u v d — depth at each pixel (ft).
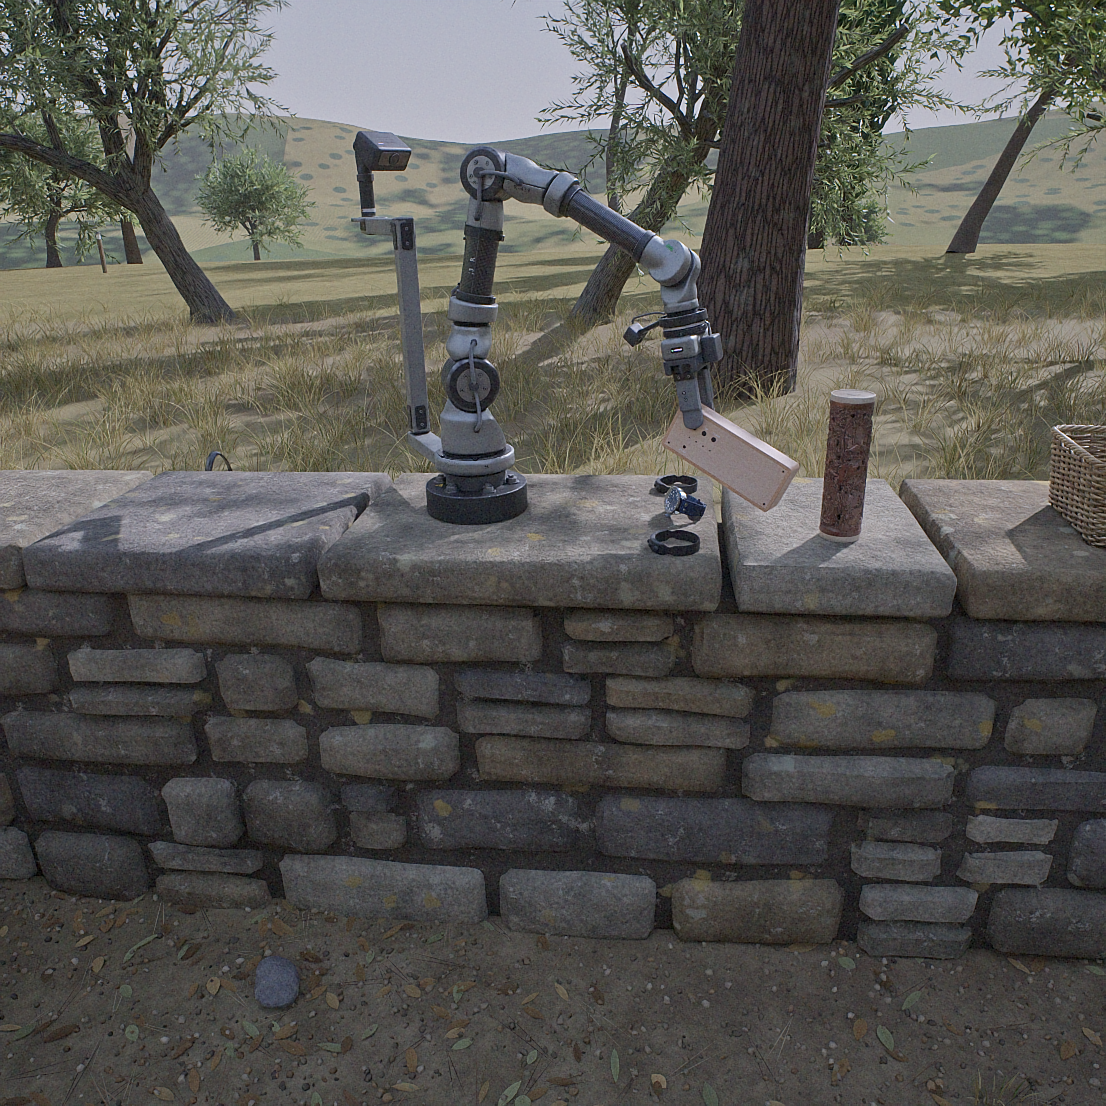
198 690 4.898
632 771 4.655
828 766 4.525
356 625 4.624
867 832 4.637
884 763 4.486
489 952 4.996
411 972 4.877
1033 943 4.714
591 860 5.019
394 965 4.946
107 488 5.525
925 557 4.119
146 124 29.244
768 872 4.895
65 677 5.022
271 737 4.886
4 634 4.966
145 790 5.212
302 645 4.685
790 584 4.080
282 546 4.485
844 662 4.250
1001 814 4.571
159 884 5.418
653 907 5.014
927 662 4.188
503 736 4.779
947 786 4.473
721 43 19.292
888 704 4.356
